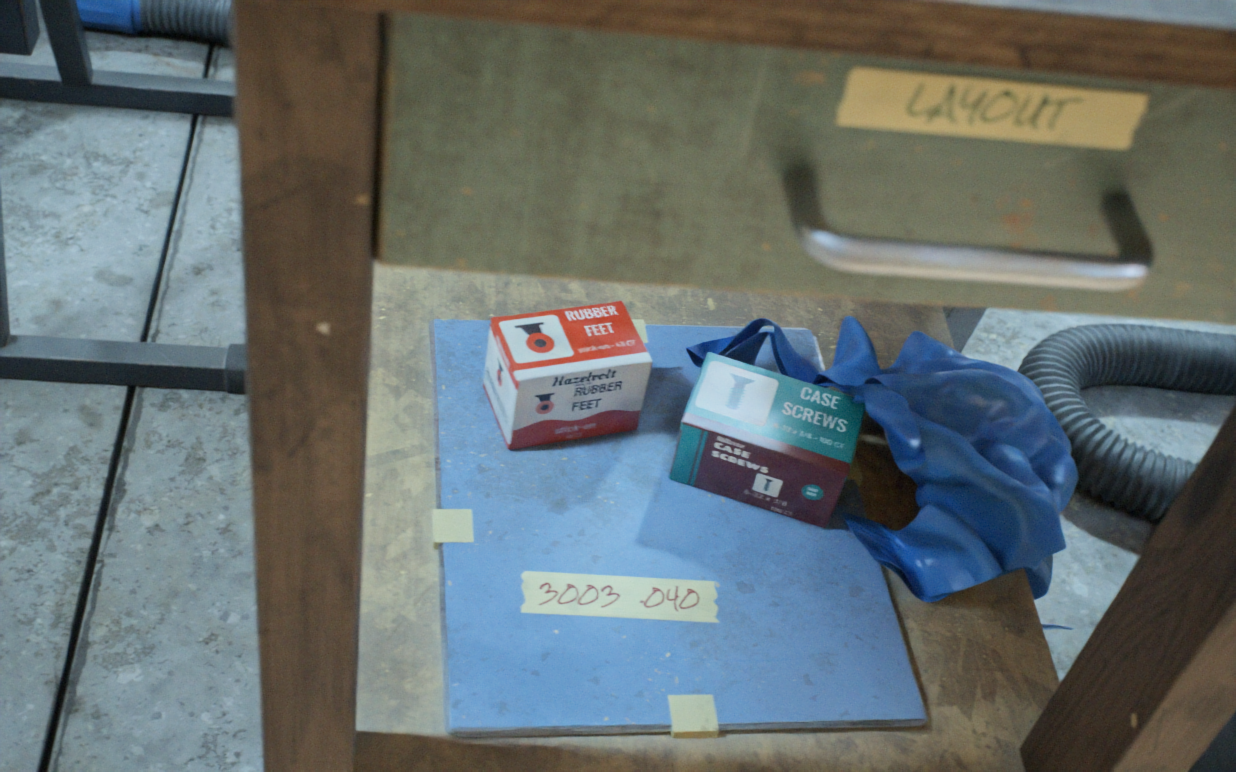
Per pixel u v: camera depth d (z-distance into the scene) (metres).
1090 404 1.483
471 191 0.440
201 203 1.505
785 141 0.434
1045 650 0.850
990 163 0.444
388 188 0.438
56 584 1.163
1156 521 1.382
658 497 0.881
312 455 0.511
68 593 1.159
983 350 1.518
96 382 1.312
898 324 1.033
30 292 1.383
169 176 1.528
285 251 0.446
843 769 0.776
